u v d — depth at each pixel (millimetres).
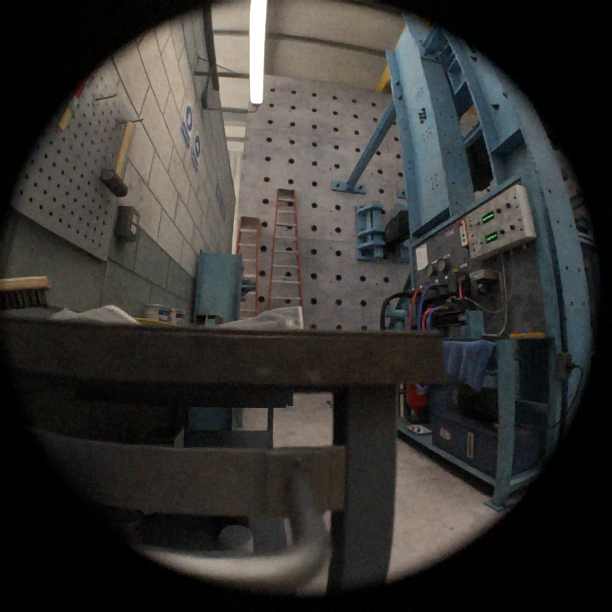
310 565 77
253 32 1244
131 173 961
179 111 1401
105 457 134
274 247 5113
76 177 626
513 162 1650
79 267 702
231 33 5966
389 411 161
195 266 2044
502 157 1725
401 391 3739
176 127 1389
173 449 141
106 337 128
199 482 139
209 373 132
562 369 1030
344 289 5155
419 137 2873
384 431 158
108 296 867
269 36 6091
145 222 1129
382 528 147
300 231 5243
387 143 5927
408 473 1381
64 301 643
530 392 1430
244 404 631
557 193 1339
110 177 704
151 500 134
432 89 2432
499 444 1008
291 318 355
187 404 613
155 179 1193
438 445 1487
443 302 2006
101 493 130
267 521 713
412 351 149
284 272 5052
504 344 1049
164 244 1377
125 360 128
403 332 150
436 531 860
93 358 125
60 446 131
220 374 133
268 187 5317
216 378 132
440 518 944
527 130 1403
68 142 567
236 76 1602
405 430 1850
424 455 1613
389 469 154
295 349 140
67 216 611
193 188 1855
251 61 1434
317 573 77
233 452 145
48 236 567
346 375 141
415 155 2970
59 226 585
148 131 1057
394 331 149
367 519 147
